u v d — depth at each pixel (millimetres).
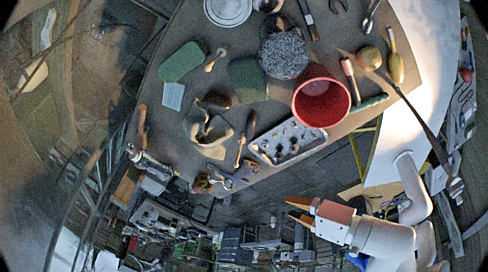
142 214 1310
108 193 1489
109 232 2396
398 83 289
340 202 2205
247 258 2899
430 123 440
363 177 802
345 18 235
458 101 394
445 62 259
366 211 1767
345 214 284
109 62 1160
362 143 1378
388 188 1808
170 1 810
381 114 509
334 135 441
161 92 430
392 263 195
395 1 228
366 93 334
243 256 2873
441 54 251
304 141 473
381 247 214
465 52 221
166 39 322
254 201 2479
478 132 418
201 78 387
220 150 531
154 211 1075
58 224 300
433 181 1154
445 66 268
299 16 257
